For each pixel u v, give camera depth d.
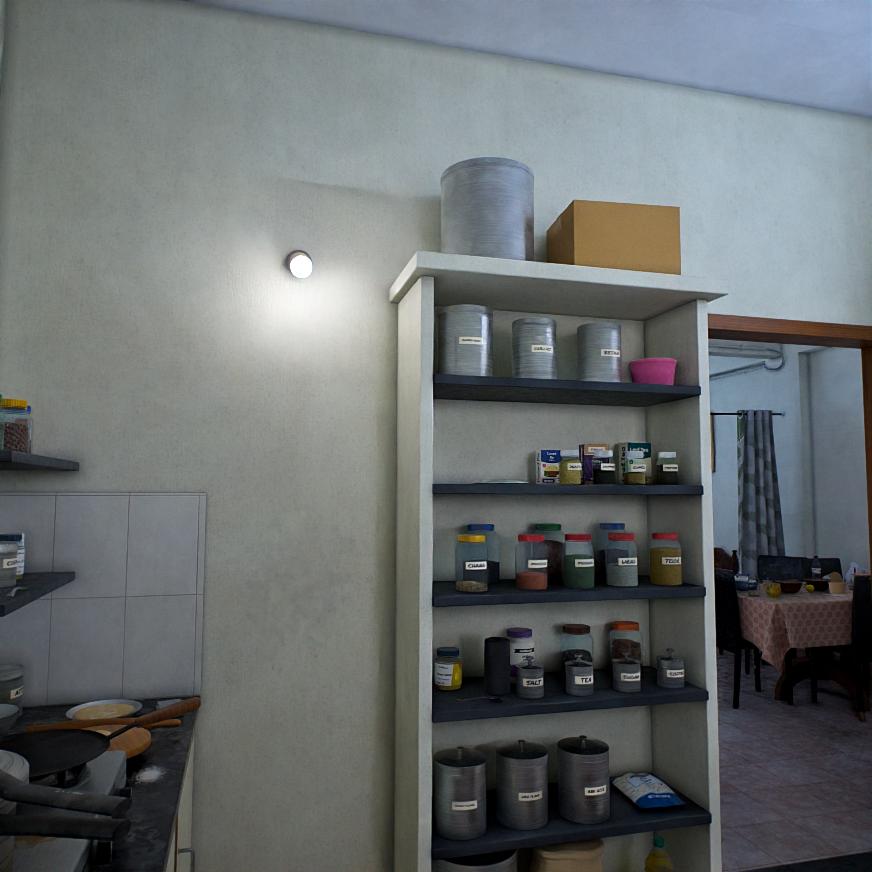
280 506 2.271
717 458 7.583
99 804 0.801
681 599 2.386
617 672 2.231
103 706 2.017
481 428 2.464
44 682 2.057
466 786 2.043
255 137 2.336
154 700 2.111
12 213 2.132
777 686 5.078
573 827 2.113
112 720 1.814
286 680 2.237
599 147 2.664
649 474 2.483
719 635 5.065
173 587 2.165
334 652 2.281
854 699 4.860
